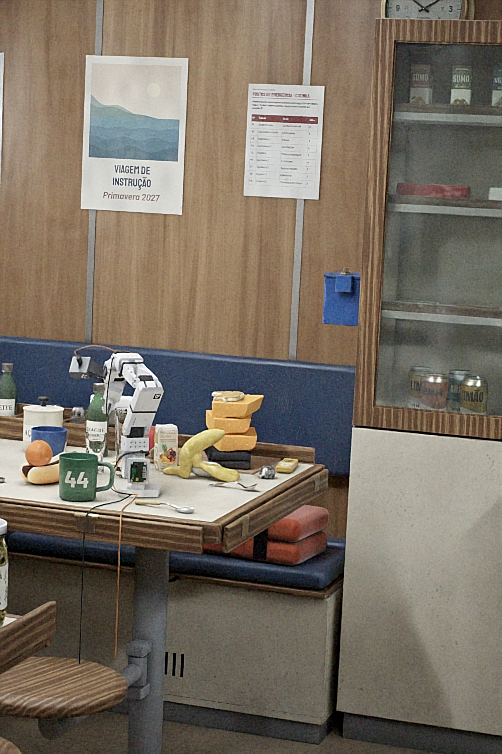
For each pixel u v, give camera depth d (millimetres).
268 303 4582
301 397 4532
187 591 4310
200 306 4644
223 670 4303
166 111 4609
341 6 4430
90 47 4662
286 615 4233
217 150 4580
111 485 3449
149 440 3892
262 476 3759
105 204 4694
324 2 4443
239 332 4617
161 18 4589
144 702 3739
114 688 3215
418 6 4321
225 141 4570
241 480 3733
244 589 4261
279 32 4490
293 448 4003
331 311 4242
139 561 3708
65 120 4709
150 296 4687
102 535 3337
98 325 4745
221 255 4608
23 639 2436
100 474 3723
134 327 4712
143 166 4647
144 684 3700
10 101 4755
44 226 4764
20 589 4459
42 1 4692
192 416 4636
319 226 4514
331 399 4506
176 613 4326
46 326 4796
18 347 4778
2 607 2457
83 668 3321
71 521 3355
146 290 4689
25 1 4708
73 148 4711
